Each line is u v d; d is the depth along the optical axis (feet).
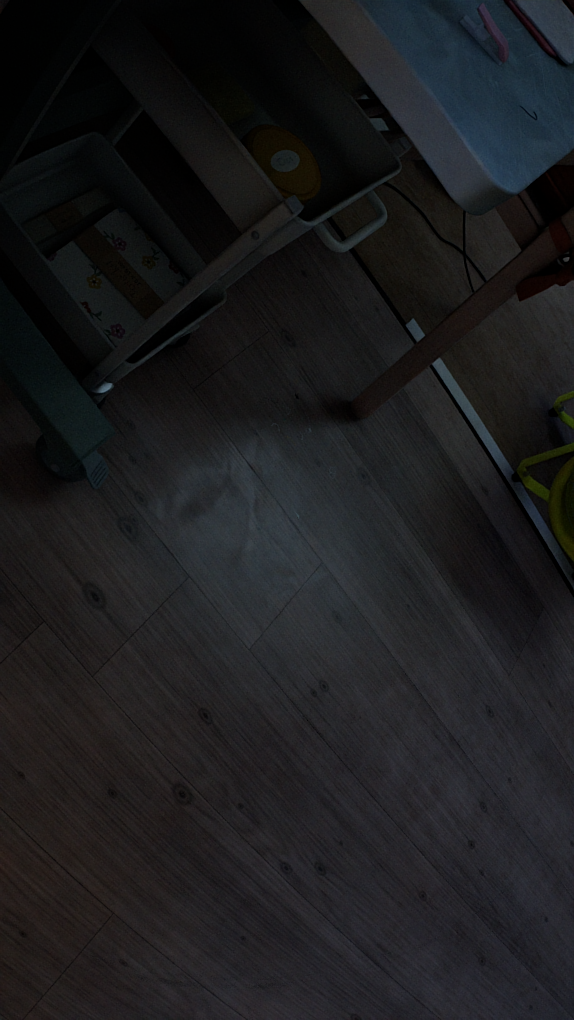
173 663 3.125
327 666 3.618
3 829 2.529
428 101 0.789
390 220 4.741
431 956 3.617
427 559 4.213
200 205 3.764
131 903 2.752
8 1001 2.338
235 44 2.263
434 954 3.632
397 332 4.499
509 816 4.207
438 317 4.799
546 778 4.494
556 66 1.090
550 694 4.682
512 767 4.307
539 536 4.963
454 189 0.846
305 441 3.844
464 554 4.423
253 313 3.821
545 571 4.918
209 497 3.417
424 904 3.665
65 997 2.475
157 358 3.403
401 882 3.604
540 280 2.961
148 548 3.173
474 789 4.067
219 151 1.920
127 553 3.107
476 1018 3.718
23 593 2.796
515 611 4.619
